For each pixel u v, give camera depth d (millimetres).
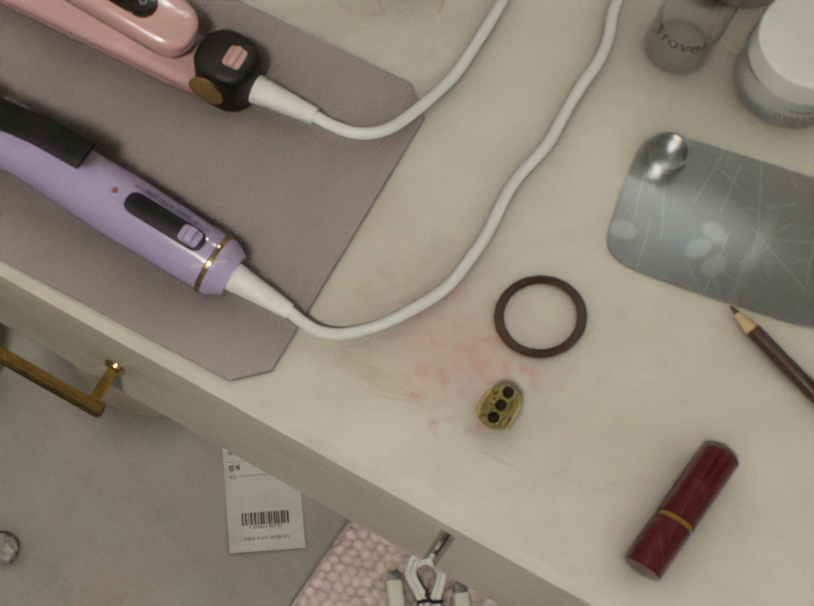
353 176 712
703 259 694
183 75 715
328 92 727
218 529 1411
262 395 681
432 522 676
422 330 689
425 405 677
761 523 655
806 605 643
